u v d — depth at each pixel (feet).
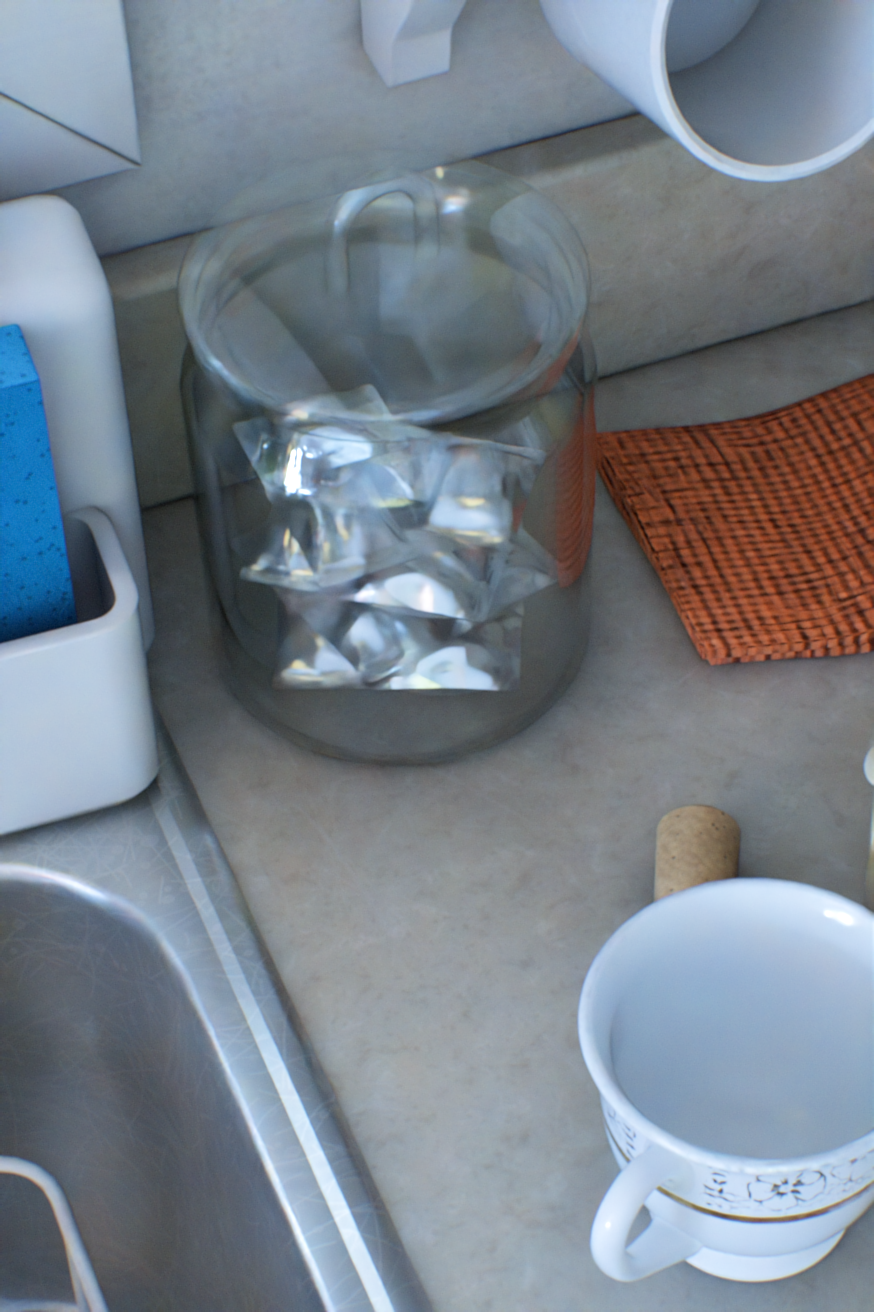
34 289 2.821
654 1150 2.514
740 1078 2.763
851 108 2.884
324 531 2.966
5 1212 3.343
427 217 3.213
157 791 3.067
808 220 3.412
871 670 3.167
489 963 2.935
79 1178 3.292
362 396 3.117
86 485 2.966
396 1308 2.673
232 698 3.166
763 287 3.456
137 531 3.044
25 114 2.957
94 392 2.894
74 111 2.973
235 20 3.046
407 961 2.939
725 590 3.204
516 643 3.136
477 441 3.161
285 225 3.194
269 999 2.894
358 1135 2.811
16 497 2.811
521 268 3.306
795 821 3.039
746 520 3.271
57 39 2.913
